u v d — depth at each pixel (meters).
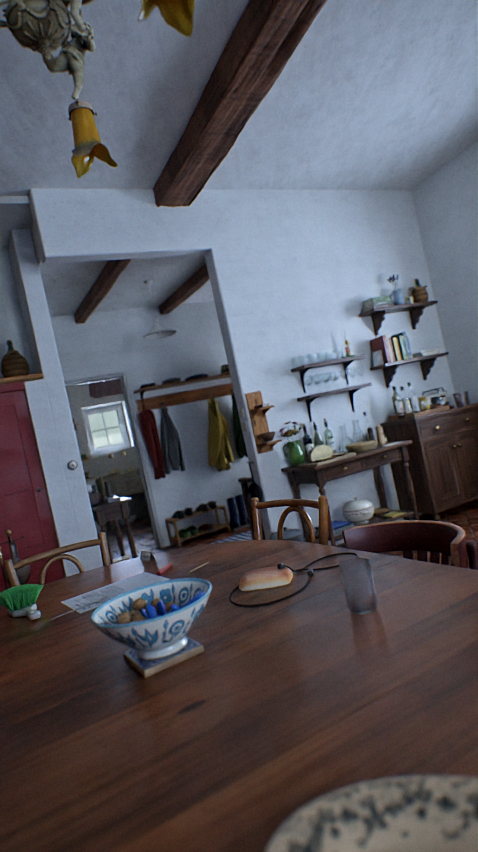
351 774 0.652
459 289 5.150
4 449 4.109
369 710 0.777
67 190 3.909
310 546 1.762
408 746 0.681
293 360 4.629
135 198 4.132
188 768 0.733
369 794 0.576
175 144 3.686
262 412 4.433
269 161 4.208
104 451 9.004
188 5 1.038
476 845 0.505
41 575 2.115
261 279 4.561
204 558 1.910
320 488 4.109
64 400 4.303
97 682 1.070
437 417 4.729
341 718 0.772
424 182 5.265
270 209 4.664
